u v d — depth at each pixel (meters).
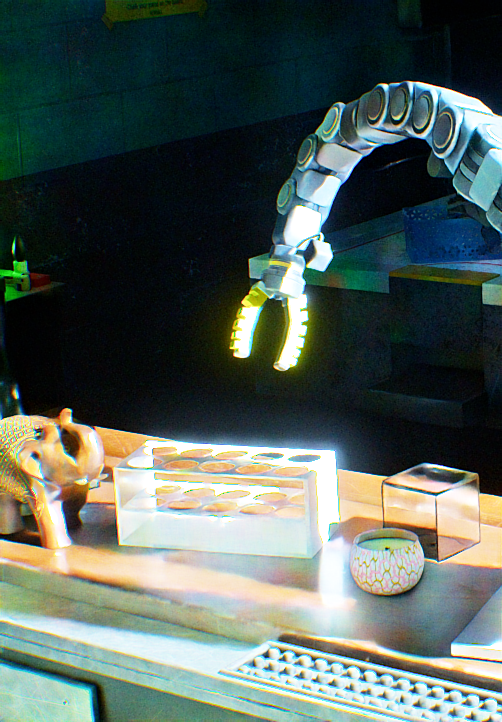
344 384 4.822
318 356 4.845
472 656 1.757
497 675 1.724
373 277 4.700
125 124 5.098
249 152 5.594
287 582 1.960
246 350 2.097
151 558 2.036
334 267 4.759
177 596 1.927
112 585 1.961
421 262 4.877
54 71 4.833
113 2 4.999
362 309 4.740
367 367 4.772
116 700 2.112
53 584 2.003
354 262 4.809
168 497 2.098
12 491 2.092
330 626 1.843
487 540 2.067
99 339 5.097
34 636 1.875
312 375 4.869
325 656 1.802
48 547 2.068
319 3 5.821
